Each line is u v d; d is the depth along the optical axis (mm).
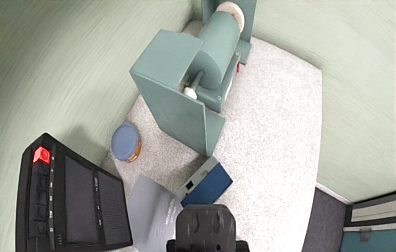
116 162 403
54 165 166
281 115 392
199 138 298
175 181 365
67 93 256
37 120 205
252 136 382
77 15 219
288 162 342
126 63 390
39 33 165
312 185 309
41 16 157
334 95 469
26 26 139
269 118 393
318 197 1003
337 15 289
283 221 293
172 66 233
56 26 189
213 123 403
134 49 399
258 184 335
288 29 432
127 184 376
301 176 323
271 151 359
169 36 265
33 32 154
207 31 325
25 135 186
